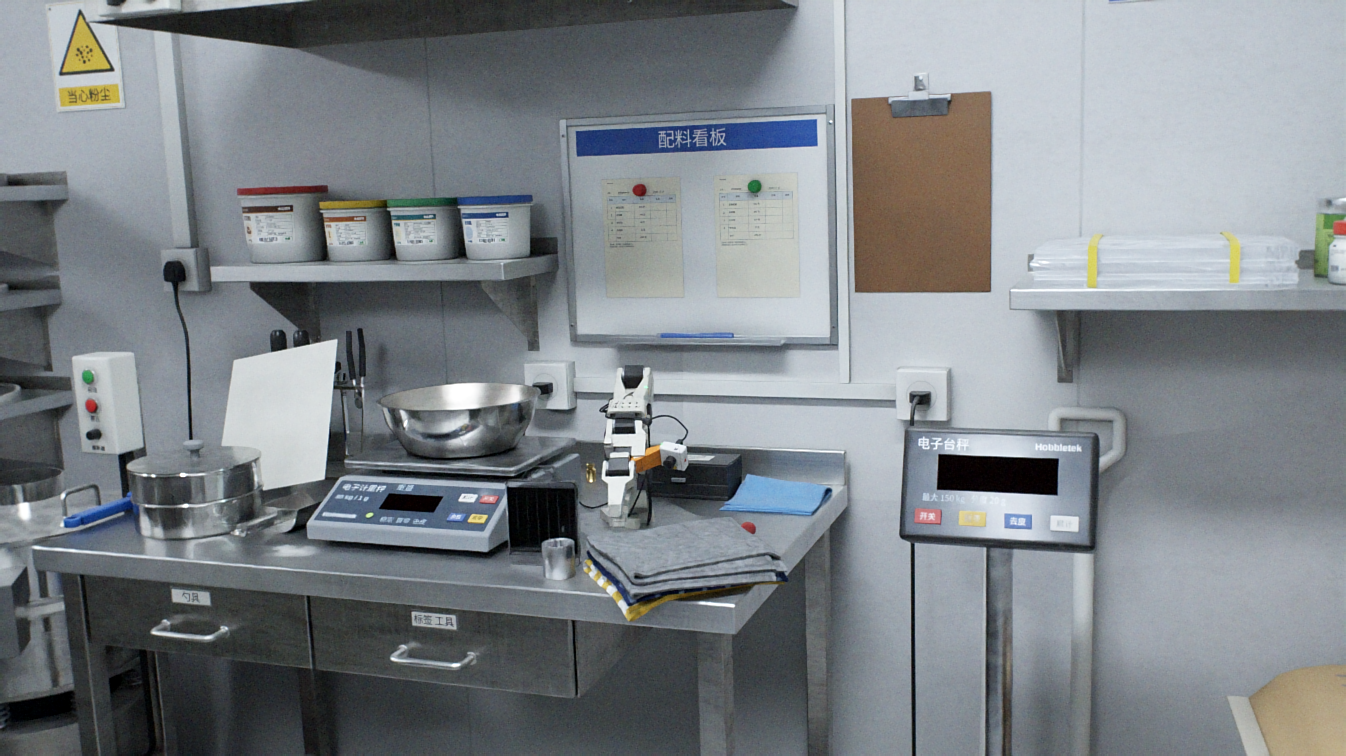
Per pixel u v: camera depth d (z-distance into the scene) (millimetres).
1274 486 2002
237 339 2627
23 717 2376
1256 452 2003
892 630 2253
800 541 1914
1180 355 2018
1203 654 2080
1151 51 1960
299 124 2493
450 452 1979
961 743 2244
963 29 2048
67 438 2826
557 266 2349
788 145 2164
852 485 2234
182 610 1958
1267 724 1843
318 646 1881
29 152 2731
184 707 2838
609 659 1856
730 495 2135
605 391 2347
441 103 2382
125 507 2170
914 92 2064
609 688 2465
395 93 2411
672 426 2331
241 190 2346
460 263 2176
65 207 2722
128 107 2624
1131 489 2076
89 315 2748
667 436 2338
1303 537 2000
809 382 2222
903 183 2113
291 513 2012
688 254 2256
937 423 2166
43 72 2684
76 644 2039
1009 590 1795
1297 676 1856
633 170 2265
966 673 2220
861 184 2136
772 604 2322
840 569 2267
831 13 2114
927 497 1773
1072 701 2078
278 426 2313
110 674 2336
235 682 2777
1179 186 1978
